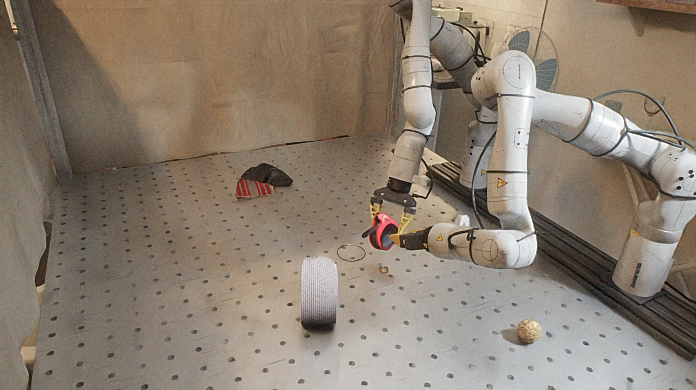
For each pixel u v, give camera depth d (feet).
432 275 3.719
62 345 2.920
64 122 4.808
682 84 6.015
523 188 2.673
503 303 3.447
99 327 3.072
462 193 4.831
